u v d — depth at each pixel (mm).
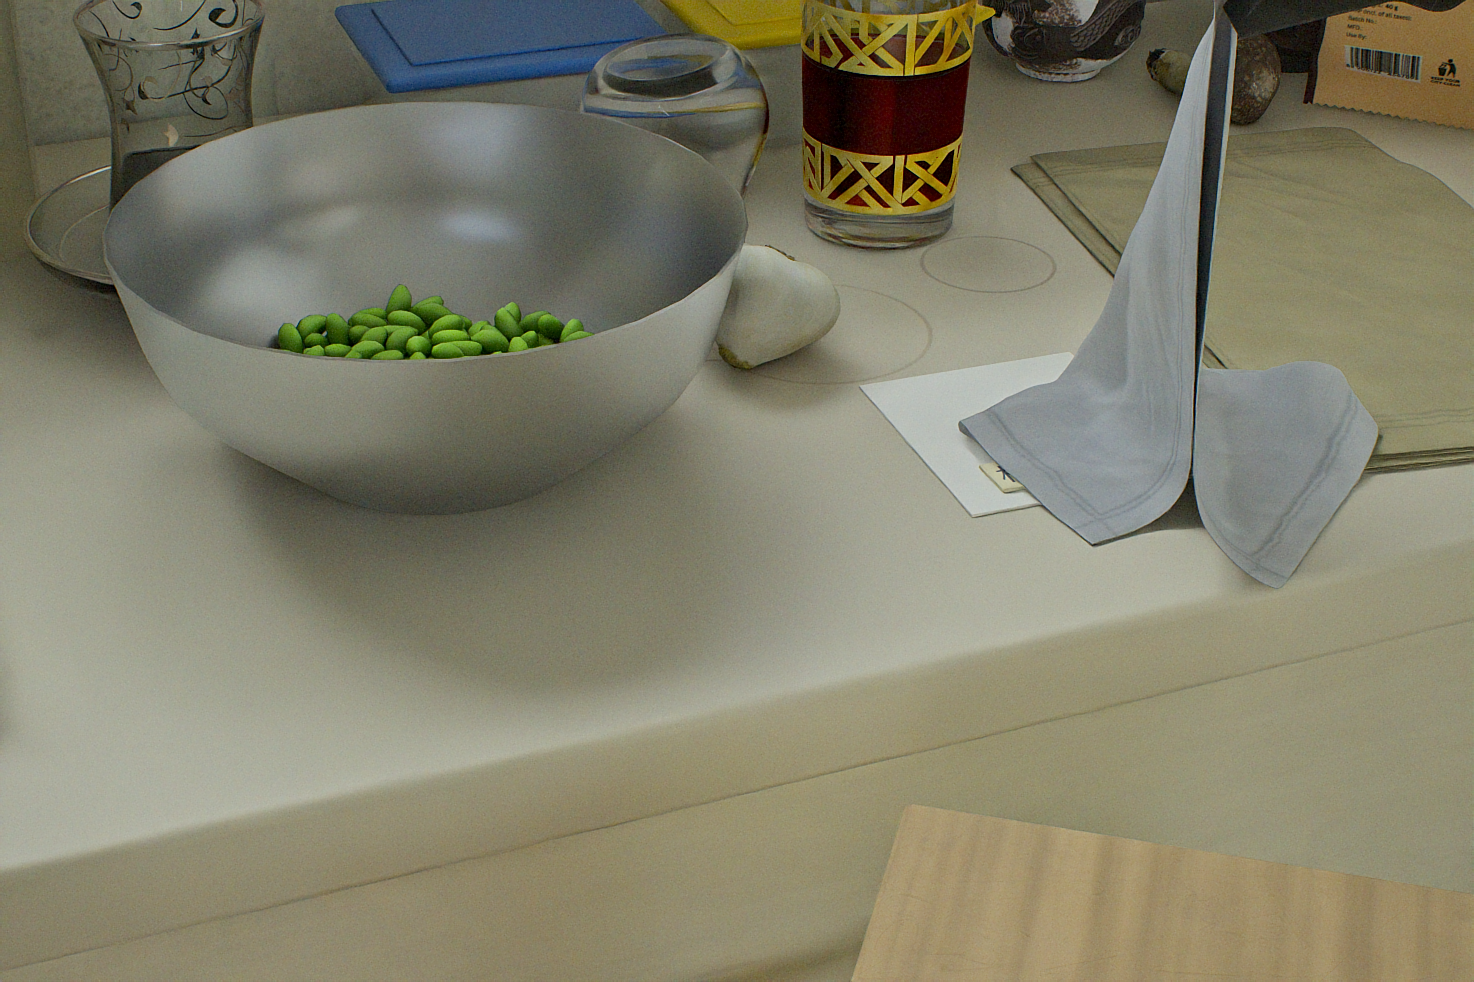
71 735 601
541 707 614
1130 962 529
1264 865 559
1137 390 727
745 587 664
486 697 617
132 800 578
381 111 769
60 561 671
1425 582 690
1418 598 692
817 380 771
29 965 581
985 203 896
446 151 776
